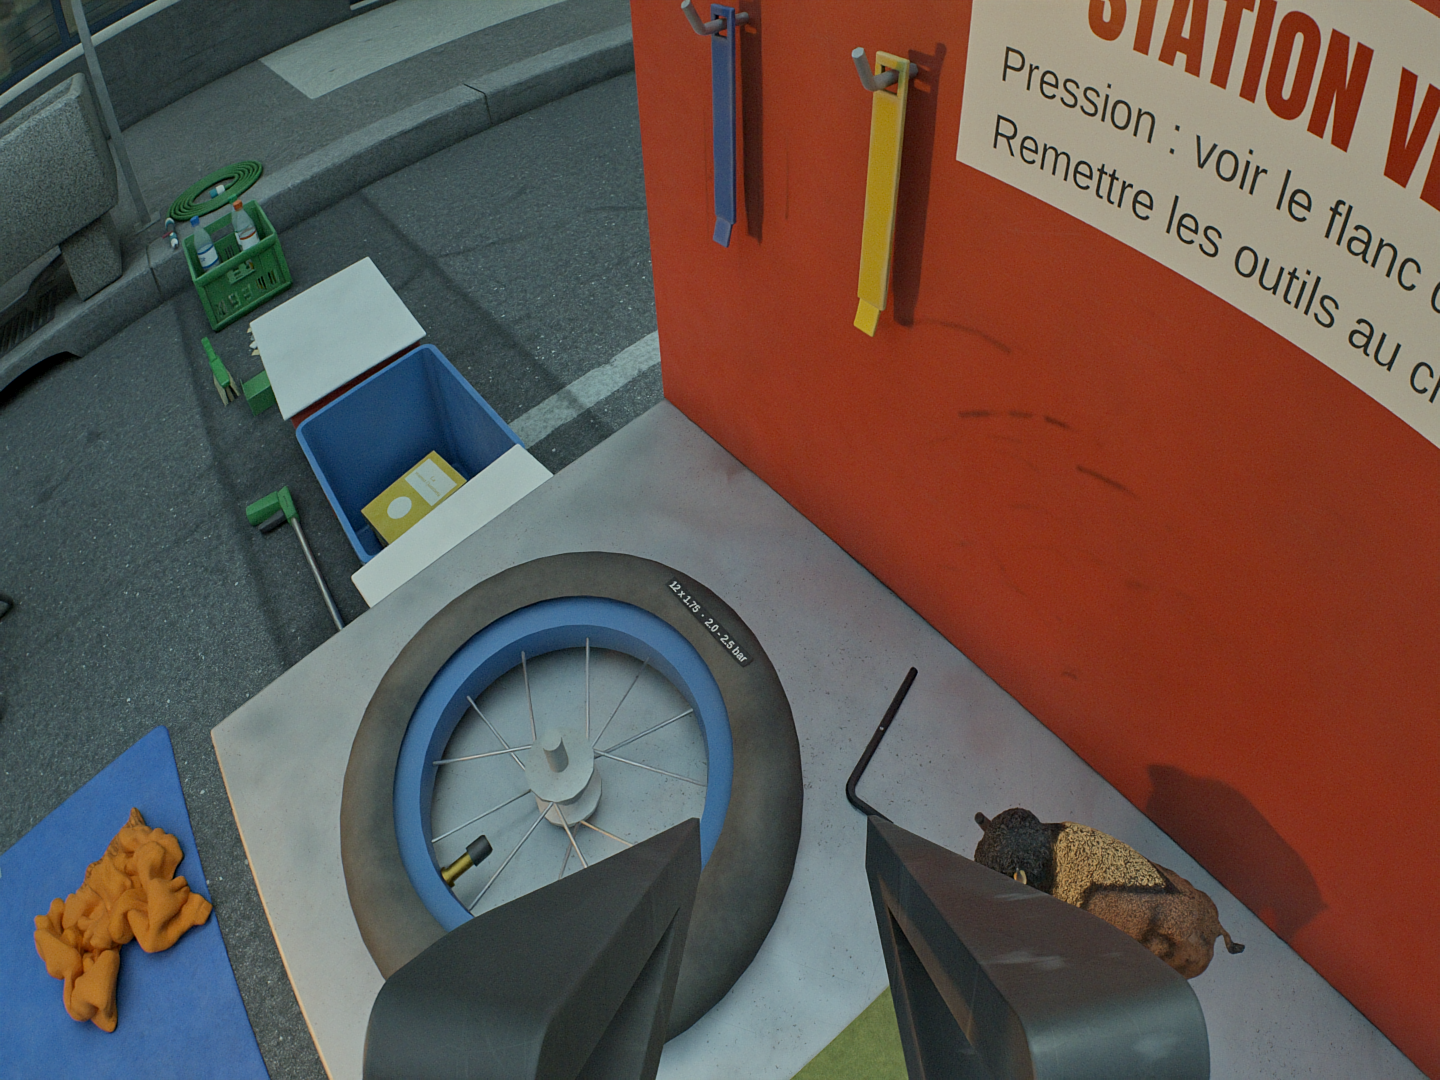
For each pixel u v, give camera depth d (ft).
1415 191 0.577
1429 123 0.532
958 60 0.999
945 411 1.342
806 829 1.377
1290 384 0.803
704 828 1.270
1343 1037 0.982
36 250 5.981
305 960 1.217
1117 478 1.095
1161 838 1.295
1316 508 0.831
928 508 1.492
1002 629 1.461
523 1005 0.220
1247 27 0.663
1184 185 0.816
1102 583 1.203
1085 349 1.048
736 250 1.622
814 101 1.254
